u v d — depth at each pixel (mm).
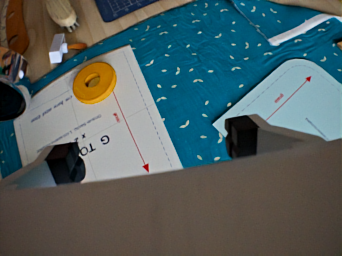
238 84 261
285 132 80
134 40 310
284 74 254
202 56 282
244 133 89
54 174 89
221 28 294
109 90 277
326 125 225
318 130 225
